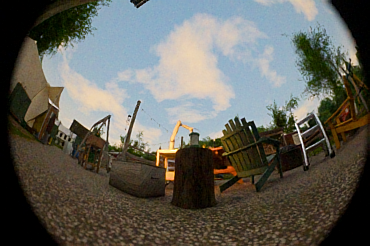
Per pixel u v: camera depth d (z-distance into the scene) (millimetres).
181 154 734
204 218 330
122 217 228
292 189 357
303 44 3316
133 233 148
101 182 755
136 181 703
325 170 244
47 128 1210
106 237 78
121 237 107
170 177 1559
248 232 148
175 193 612
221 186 1091
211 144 40168
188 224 271
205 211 431
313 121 22107
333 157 313
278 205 251
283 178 895
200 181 598
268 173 873
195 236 180
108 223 146
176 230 218
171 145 2052
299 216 89
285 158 1778
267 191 585
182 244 136
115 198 432
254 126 1097
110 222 158
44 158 254
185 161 687
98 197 326
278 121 12018
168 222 280
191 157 688
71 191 198
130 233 142
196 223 280
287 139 4058
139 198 608
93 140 1600
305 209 97
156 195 791
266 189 668
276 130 4154
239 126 1269
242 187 1223
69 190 192
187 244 137
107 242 63
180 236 179
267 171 879
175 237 171
